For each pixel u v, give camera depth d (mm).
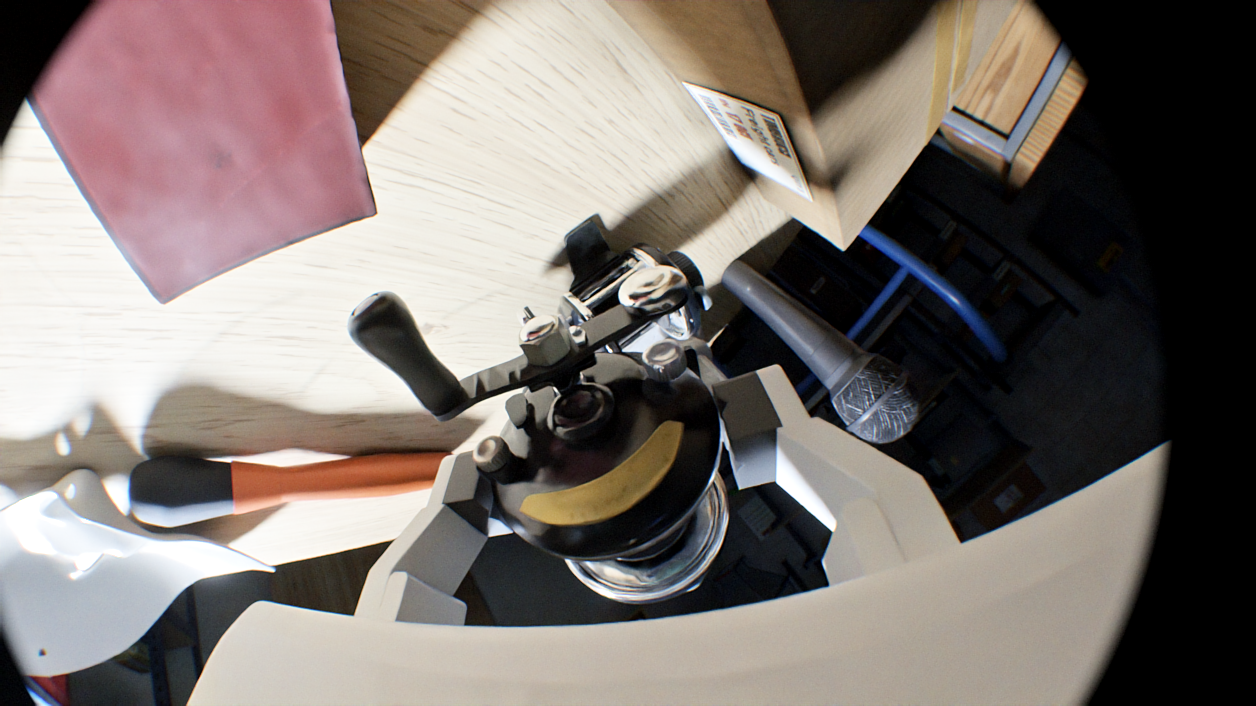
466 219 127
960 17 69
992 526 1099
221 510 120
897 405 166
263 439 143
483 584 1769
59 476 81
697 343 254
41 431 68
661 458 64
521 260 156
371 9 62
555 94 106
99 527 94
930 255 1259
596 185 145
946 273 1429
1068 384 971
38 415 65
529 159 121
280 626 60
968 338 1195
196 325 93
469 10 74
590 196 148
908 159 137
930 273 377
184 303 86
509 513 73
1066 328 966
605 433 71
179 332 90
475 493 79
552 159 126
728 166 174
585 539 63
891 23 62
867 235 440
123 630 117
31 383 59
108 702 552
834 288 1474
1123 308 718
